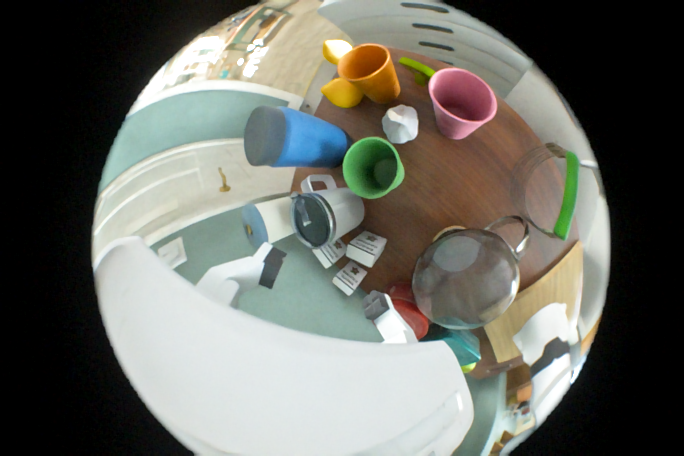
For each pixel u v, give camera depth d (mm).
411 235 237
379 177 218
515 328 144
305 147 144
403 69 100
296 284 313
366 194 165
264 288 266
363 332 307
